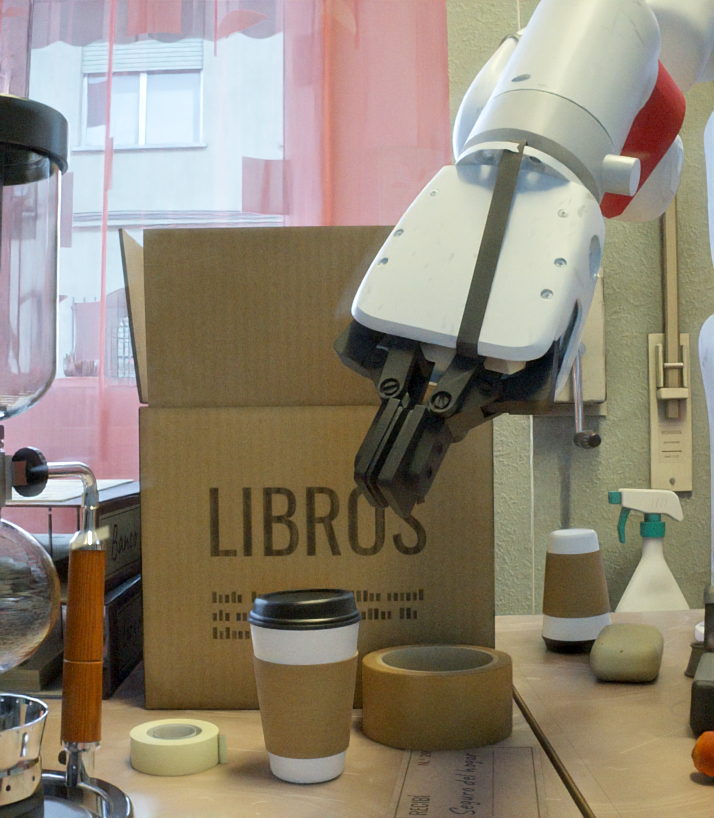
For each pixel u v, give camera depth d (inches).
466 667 27.27
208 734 23.20
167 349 27.94
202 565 28.04
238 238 27.58
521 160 18.33
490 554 28.27
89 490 21.43
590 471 52.51
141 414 28.15
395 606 28.09
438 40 46.52
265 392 28.19
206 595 28.01
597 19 19.63
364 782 21.95
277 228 27.58
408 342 17.69
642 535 49.74
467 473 28.32
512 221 17.92
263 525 28.13
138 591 33.51
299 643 21.51
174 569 28.00
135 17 44.67
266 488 28.17
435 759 23.37
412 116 45.48
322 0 47.65
